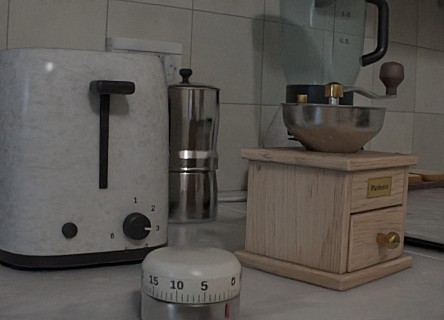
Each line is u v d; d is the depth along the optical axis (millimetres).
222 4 1017
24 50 500
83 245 514
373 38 1251
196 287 373
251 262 553
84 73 508
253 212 560
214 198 776
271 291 485
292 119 536
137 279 504
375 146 1283
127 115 529
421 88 1365
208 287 375
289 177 530
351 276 495
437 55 1395
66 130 501
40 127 492
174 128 745
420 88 1363
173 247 421
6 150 501
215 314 380
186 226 738
